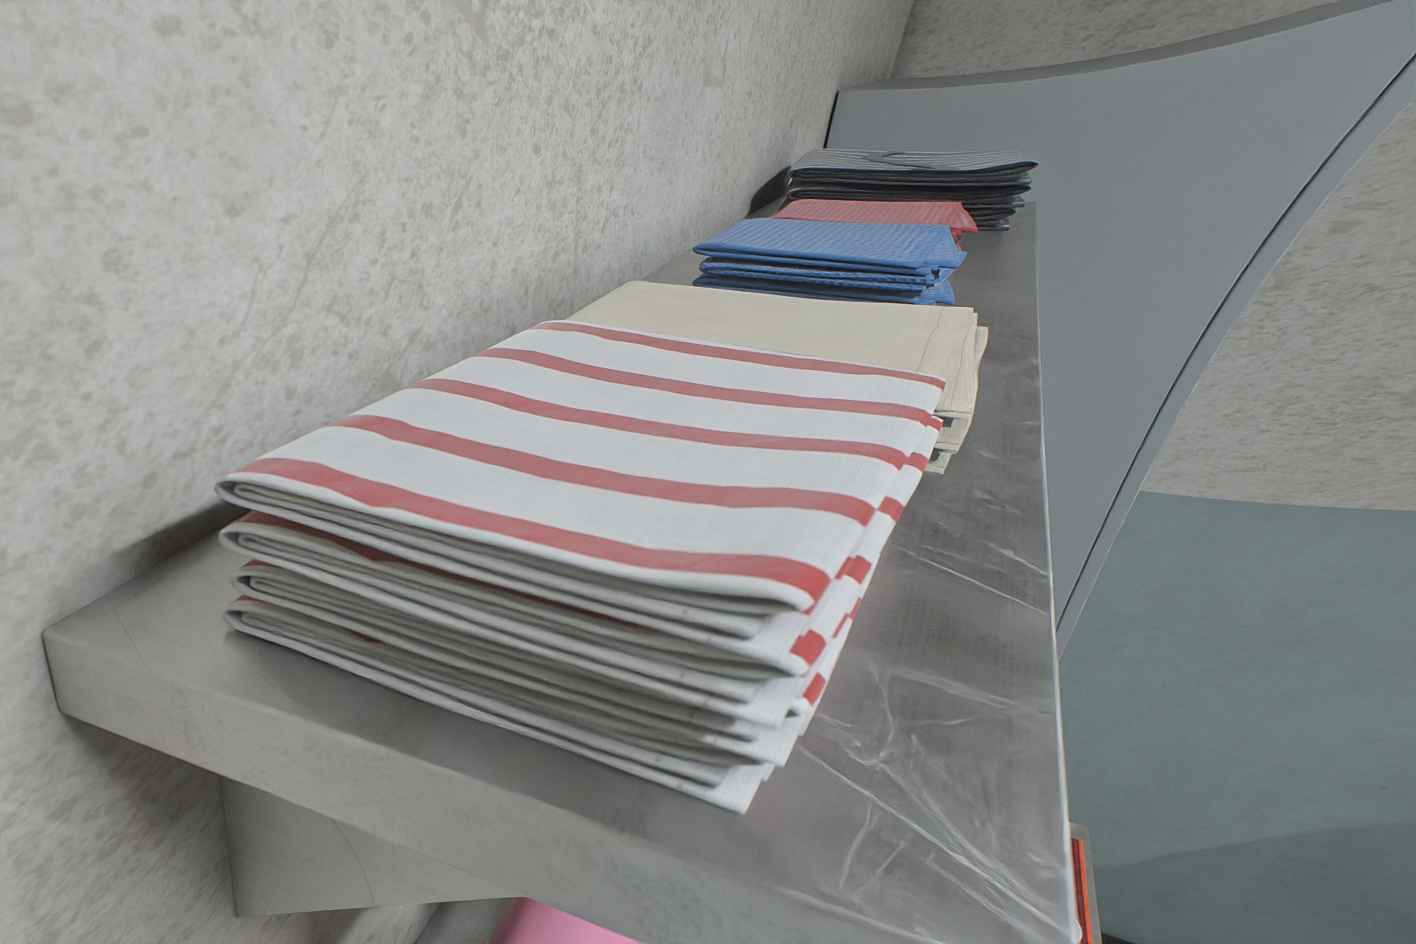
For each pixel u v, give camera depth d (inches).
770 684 7.97
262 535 9.96
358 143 13.95
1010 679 10.04
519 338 14.82
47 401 10.17
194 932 15.64
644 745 8.73
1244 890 85.65
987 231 35.33
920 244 24.58
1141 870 88.60
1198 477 73.29
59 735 11.65
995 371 19.84
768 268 23.97
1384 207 65.00
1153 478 74.45
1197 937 89.29
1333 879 82.60
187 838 14.72
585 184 22.40
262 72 11.78
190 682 10.01
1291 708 77.81
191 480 12.58
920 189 37.88
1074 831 60.52
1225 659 77.95
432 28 14.89
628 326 19.38
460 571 8.78
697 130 29.58
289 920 18.67
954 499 14.12
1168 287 48.40
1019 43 67.38
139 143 10.37
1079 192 48.24
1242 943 87.90
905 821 8.17
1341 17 43.96
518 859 8.75
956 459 15.52
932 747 9.05
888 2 58.22
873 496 9.37
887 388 12.58
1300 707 77.57
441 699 9.63
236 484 10.33
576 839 8.28
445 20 15.17
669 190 28.61
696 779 8.53
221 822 15.48
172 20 10.33
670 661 8.07
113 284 10.56
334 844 14.38
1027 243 32.89
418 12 14.44
